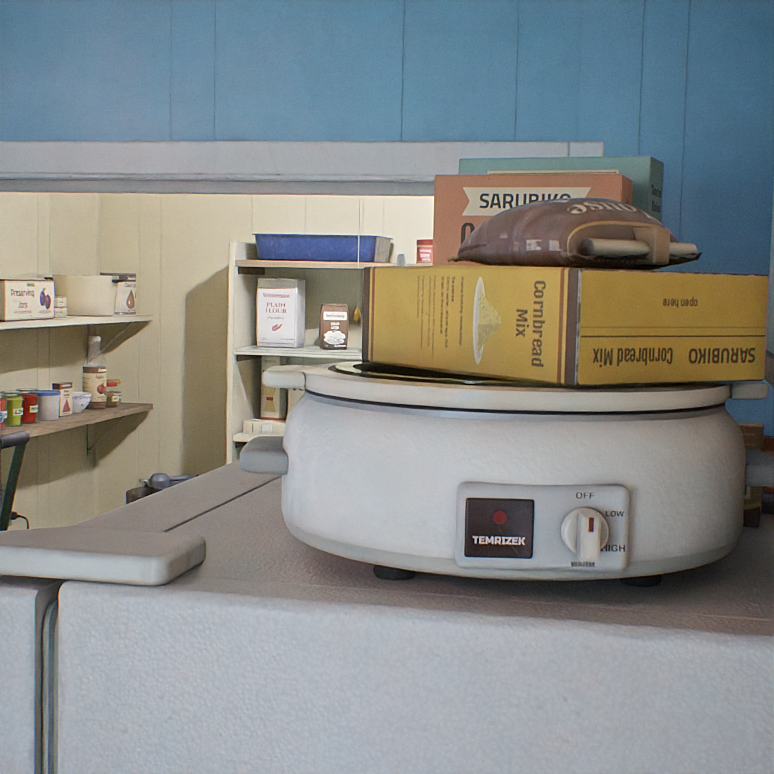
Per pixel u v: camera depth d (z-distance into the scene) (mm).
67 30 2274
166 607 670
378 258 4115
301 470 717
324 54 2178
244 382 4252
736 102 2041
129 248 4516
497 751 638
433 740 645
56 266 4255
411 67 2148
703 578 729
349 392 692
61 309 3907
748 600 680
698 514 678
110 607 677
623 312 670
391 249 4316
